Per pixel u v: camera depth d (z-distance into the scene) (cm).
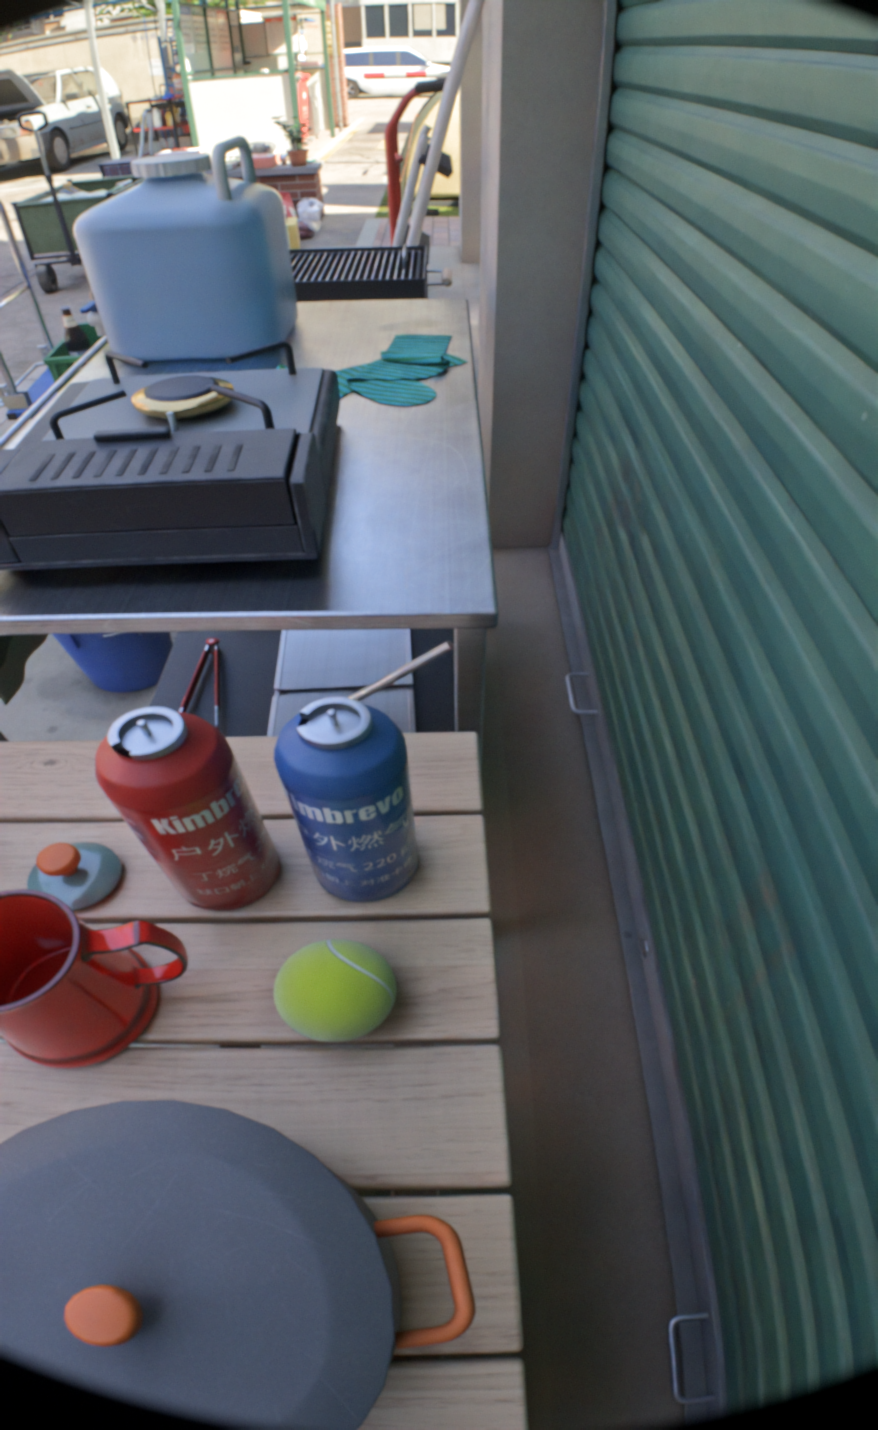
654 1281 83.5
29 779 58.9
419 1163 39.0
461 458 77.4
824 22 45.4
